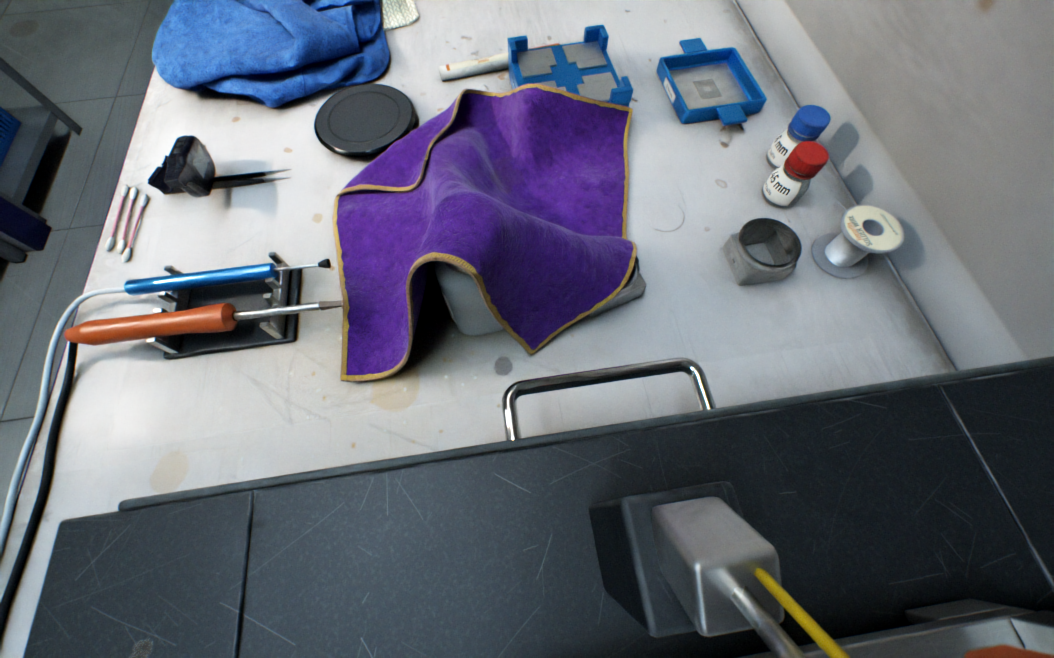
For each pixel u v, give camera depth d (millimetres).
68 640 150
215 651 149
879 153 363
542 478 171
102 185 1402
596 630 150
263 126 438
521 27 500
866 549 159
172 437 309
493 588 155
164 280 328
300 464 300
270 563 160
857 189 389
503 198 377
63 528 165
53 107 1416
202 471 299
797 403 197
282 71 429
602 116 404
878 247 321
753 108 428
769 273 341
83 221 1342
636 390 319
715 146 419
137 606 154
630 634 149
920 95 324
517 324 300
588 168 403
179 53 426
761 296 350
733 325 340
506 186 393
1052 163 255
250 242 379
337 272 365
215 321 309
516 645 148
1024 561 157
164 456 302
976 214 298
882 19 344
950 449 173
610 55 477
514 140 407
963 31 290
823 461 172
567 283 300
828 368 324
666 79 443
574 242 296
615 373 222
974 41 285
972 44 286
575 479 170
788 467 171
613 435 178
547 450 175
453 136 386
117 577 158
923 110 323
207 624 152
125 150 1465
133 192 398
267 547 162
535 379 222
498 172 401
